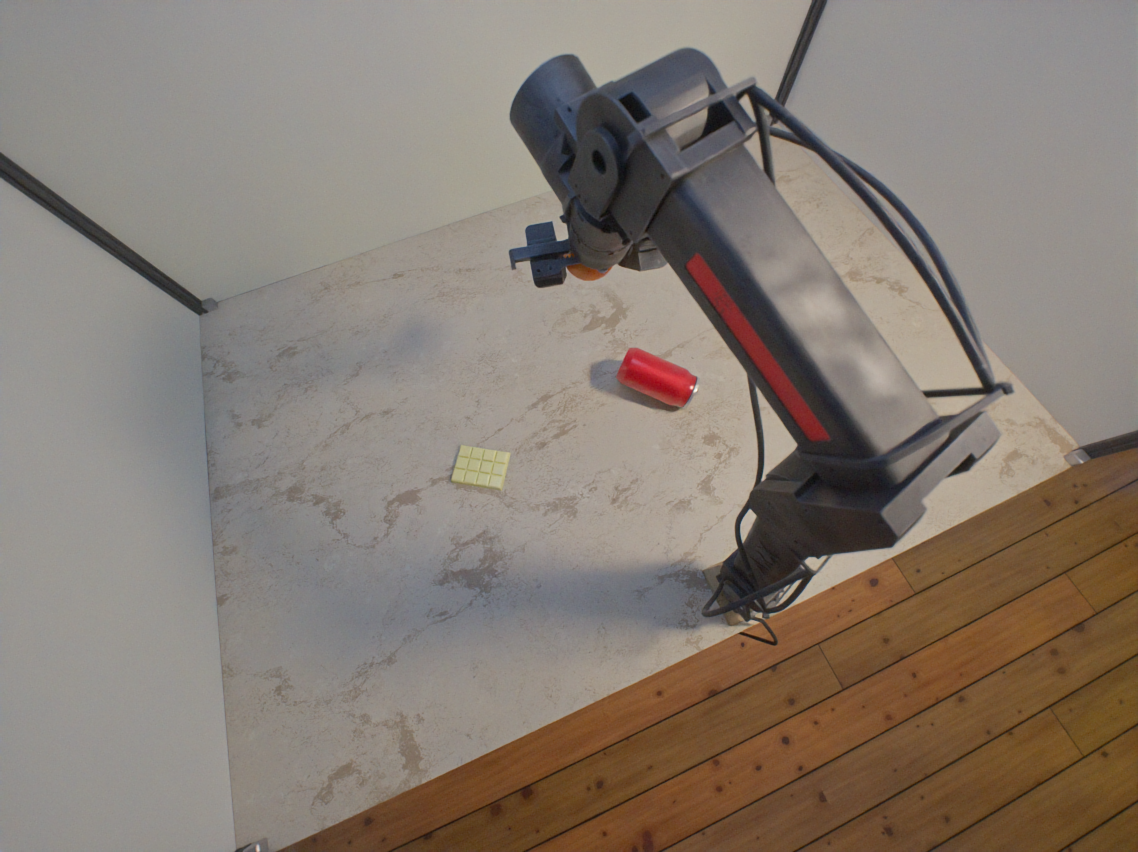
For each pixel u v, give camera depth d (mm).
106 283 643
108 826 400
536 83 263
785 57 858
